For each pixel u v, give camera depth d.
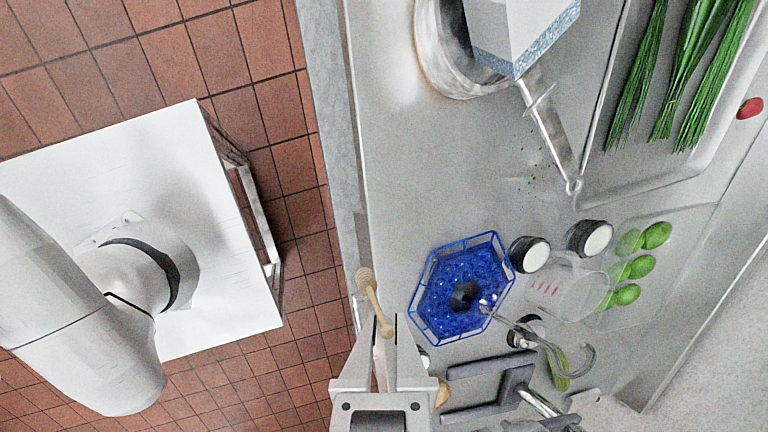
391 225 0.465
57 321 0.271
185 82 0.888
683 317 0.622
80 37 0.805
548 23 0.275
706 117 0.422
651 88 0.405
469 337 0.632
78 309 0.282
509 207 0.476
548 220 0.499
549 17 0.272
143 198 0.495
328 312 1.441
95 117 0.905
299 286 1.337
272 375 1.629
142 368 0.340
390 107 0.376
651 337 0.693
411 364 0.199
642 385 0.743
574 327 0.661
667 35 0.373
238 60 0.877
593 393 0.788
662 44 0.378
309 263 1.280
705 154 0.457
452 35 0.341
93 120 0.908
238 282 0.606
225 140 0.606
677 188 0.499
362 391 0.189
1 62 0.811
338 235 1.051
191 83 0.891
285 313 1.409
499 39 0.293
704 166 0.463
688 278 0.597
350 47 0.338
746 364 0.564
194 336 0.666
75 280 0.283
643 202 0.505
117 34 0.812
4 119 0.878
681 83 0.397
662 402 0.729
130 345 0.328
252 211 1.125
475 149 0.419
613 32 0.364
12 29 0.780
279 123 0.979
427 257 0.507
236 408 1.739
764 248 0.496
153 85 0.882
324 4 0.716
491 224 0.488
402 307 0.560
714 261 0.553
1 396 1.450
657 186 0.470
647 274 0.575
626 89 0.388
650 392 0.729
